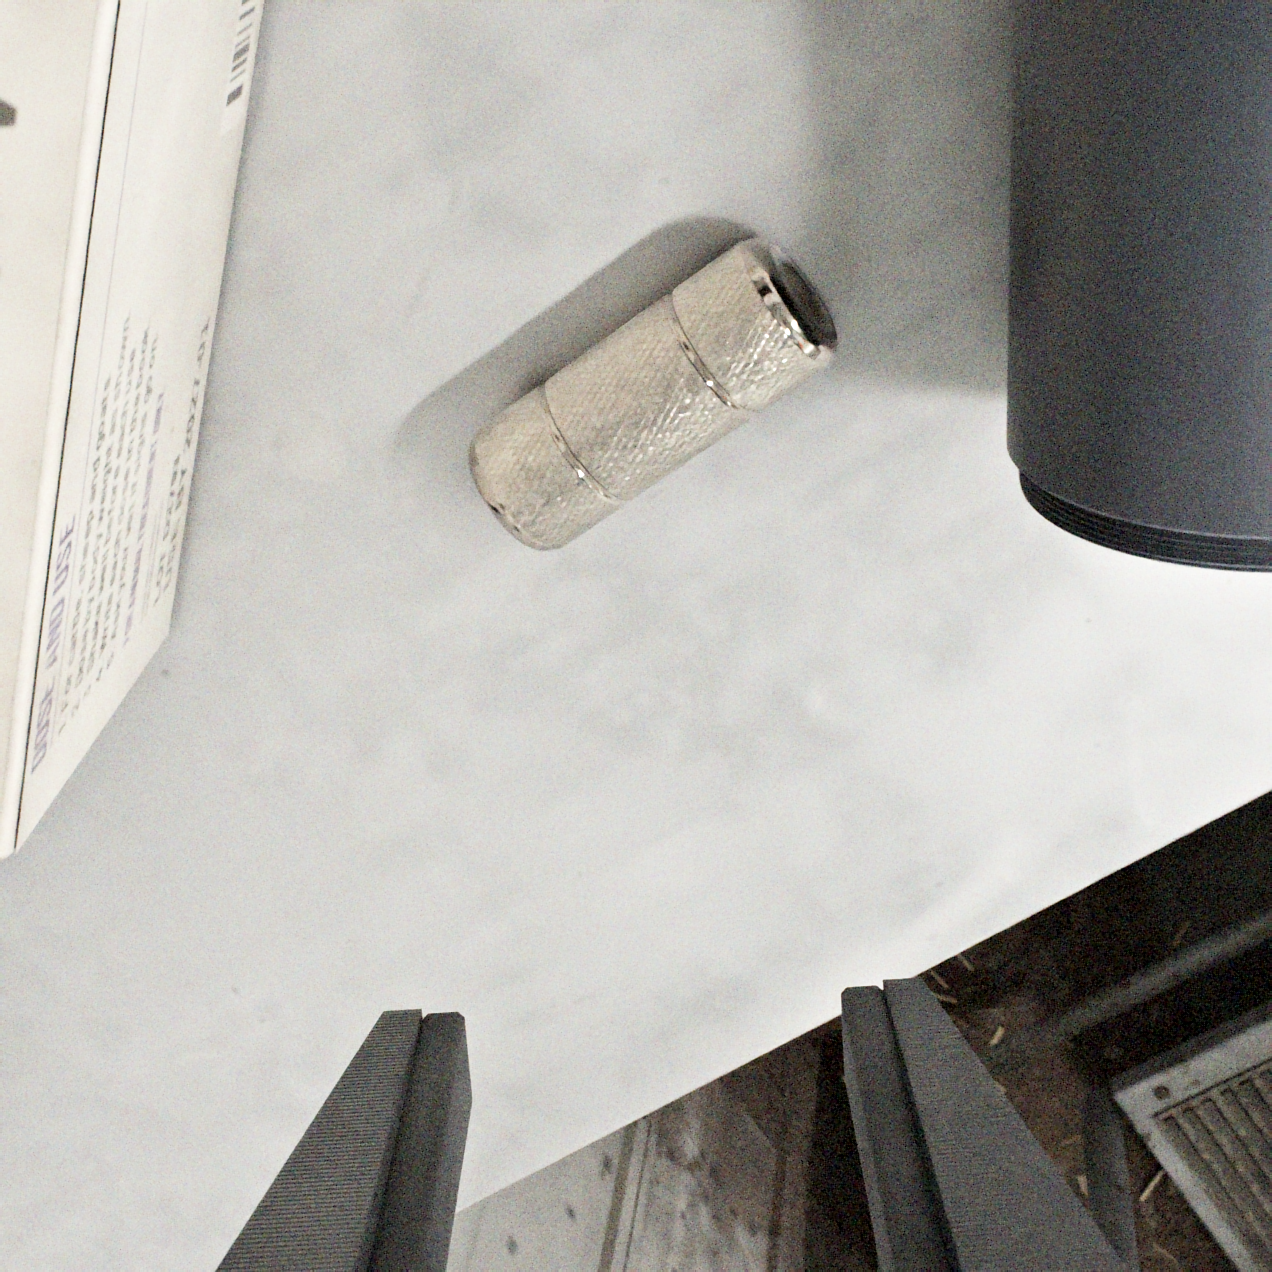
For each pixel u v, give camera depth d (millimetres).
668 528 319
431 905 348
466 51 295
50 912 356
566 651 328
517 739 335
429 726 336
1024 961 1387
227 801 344
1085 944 1378
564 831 340
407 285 308
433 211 304
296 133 301
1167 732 324
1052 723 325
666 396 291
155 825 347
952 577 317
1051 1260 82
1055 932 1376
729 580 321
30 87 235
